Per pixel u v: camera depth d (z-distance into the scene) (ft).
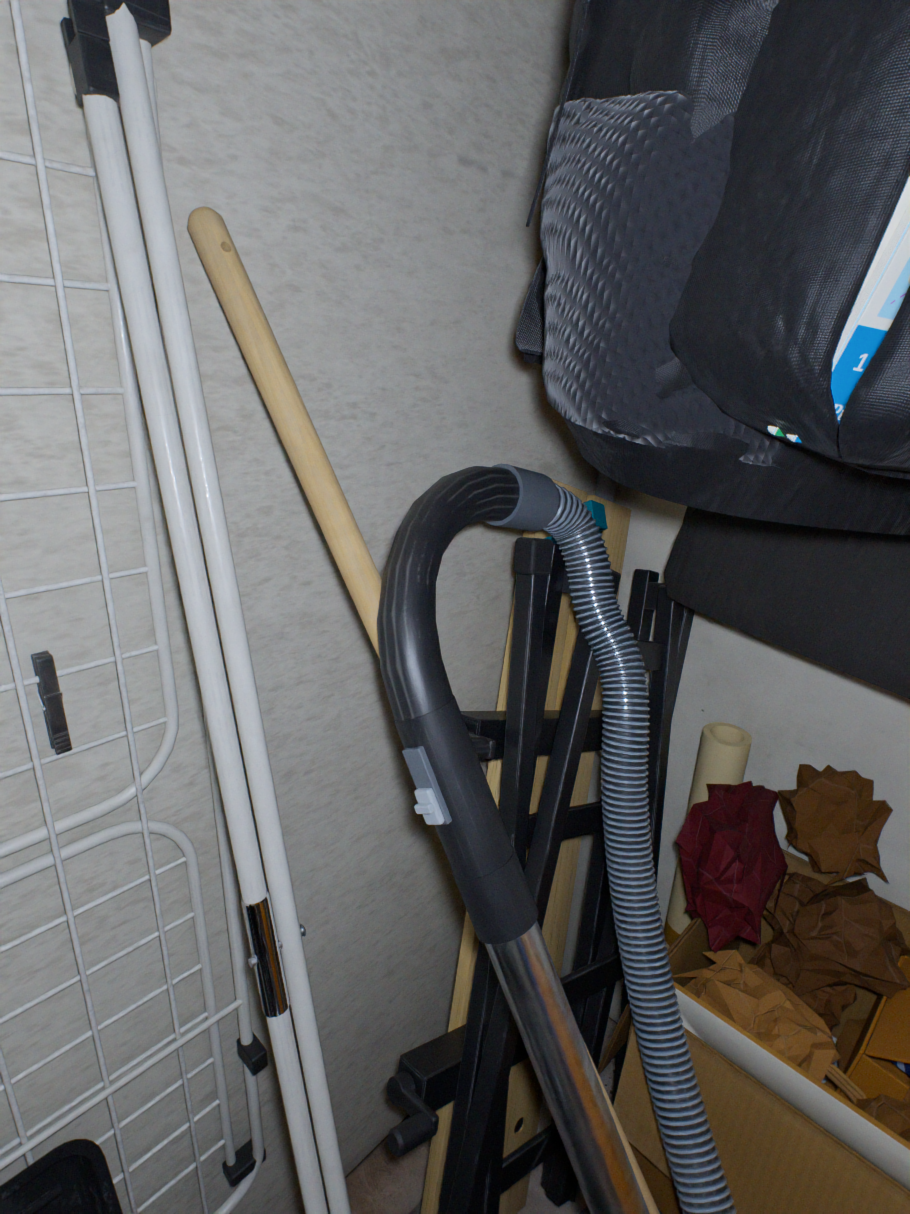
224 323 1.544
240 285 1.402
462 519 1.584
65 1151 1.667
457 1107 2.205
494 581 2.529
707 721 2.851
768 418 0.962
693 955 2.357
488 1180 2.156
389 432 1.975
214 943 2.031
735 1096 1.828
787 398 0.894
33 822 1.544
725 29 0.828
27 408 1.315
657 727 2.468
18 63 1.167
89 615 1.507
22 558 1.380
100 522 1.411
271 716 1.950
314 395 1.763
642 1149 2.056
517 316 2.227
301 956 1.555
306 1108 1.607
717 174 0.893
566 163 1.044
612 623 1.964
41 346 1.304
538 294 1.427
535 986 1.419
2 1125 1.696
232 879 1.896
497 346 2.198
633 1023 2.067
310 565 1.903
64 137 1.241
